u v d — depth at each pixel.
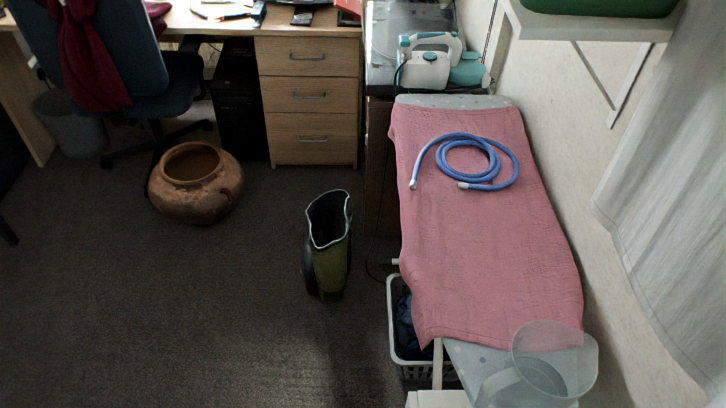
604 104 0.944
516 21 0.671
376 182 1.897
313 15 1.962
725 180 0.550
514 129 1.299
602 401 0.946
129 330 1.846
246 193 2.338
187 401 1.678
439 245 1.032
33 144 2.320
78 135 2.350
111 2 1.607
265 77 2.055
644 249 0.708
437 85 1.412
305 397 1.700
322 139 2.297
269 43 1.947
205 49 2.683
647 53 0.807
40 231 2.145
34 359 1.759
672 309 0.649
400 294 1.853
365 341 1.848
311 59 1.960
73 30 1.638
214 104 2.214
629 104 0.860
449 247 1.029
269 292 1.977
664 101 0.654
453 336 0.891
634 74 0.839
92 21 1.658
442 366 1.608
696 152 0.599
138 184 2.354
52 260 2.046
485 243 1.039
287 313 1.916
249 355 1.796
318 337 1.853
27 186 2.322
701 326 0.608
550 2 0.666
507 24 1.475
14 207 2.232
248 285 1.996
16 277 1.985
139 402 1.671
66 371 1.734
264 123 2.378
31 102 2.303
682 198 0.621
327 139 2.272
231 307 1.926
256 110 2.242
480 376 0.846
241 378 1.738
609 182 0.786
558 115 1.148
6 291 1.941
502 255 1.020
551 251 1.031
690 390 0.705
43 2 1.590
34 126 2.326
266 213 2.258
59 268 2.021
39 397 1.671
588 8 0.671
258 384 1.725
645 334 0.812
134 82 1.859
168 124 2.661
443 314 0.915
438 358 1.507
